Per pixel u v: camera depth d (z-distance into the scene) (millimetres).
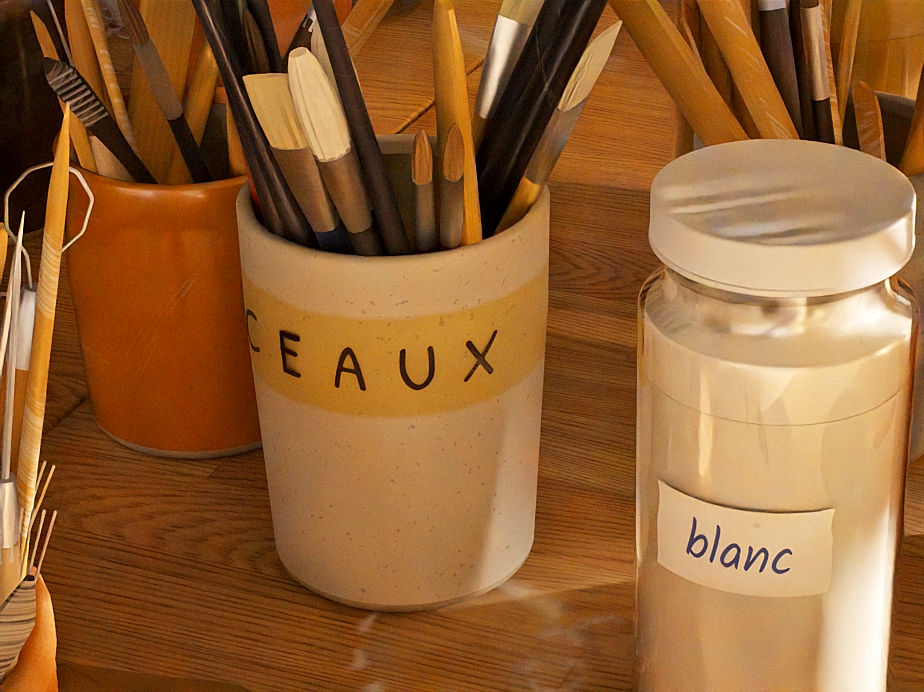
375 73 1179
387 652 758
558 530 818
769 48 833
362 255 713
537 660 753
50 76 770
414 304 717
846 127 861
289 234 724
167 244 819
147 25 861
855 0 840
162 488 847
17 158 998
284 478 769
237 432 857
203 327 832
